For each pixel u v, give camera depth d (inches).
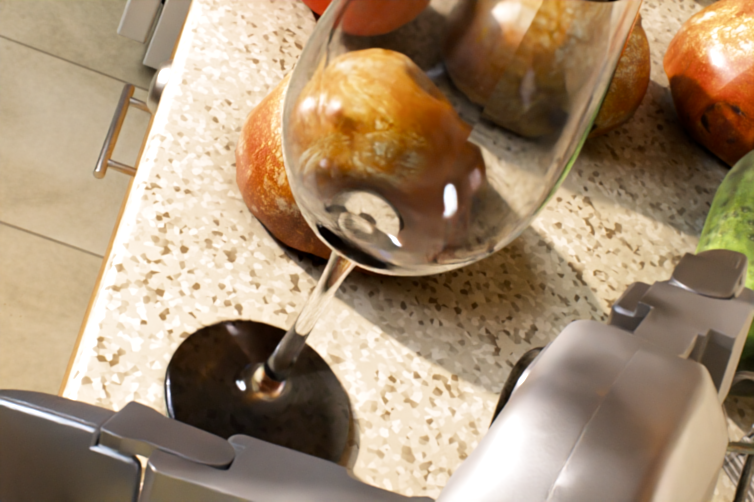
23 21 75.46
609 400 10.33
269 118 21.40
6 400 10.89
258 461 10.61
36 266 65.06
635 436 10.02
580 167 25.66
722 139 26.60
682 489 10.06
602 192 25.40
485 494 9.67
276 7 25.69
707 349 12.21
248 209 22.10
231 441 10.99
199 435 10.77
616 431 10.04
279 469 10.57
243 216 21.96
